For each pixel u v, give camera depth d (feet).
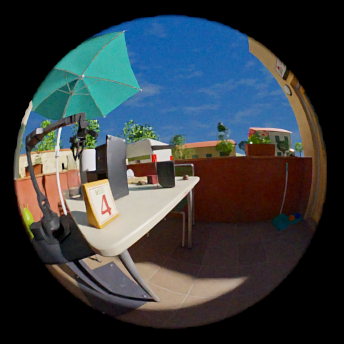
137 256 2.306
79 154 1.144
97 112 4.700
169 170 1.551
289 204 2.036
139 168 5.771
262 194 2.969
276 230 1.783
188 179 2.221
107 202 0.597
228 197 3.739
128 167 6.228
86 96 3.077
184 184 1.780
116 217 0.638
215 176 3.943
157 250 2.672
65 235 0.541
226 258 1.842
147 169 5.498
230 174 3.642
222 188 3.841
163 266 1.954
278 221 2.156
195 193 4.408
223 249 2.273
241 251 1.870
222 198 3.865
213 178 3.989
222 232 3.193
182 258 2.253
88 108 3.942
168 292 1.005
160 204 0.925
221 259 1.873
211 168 3.991
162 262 2.120
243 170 3.365
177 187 1.589
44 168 4.114
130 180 2.338
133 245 2.842
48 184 2.000
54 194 2.312
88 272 0.552
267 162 2.779
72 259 0.289
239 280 0.829
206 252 2.349
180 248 2.734
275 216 2.511
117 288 0.828
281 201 2.378
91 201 0.461
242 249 1.935
